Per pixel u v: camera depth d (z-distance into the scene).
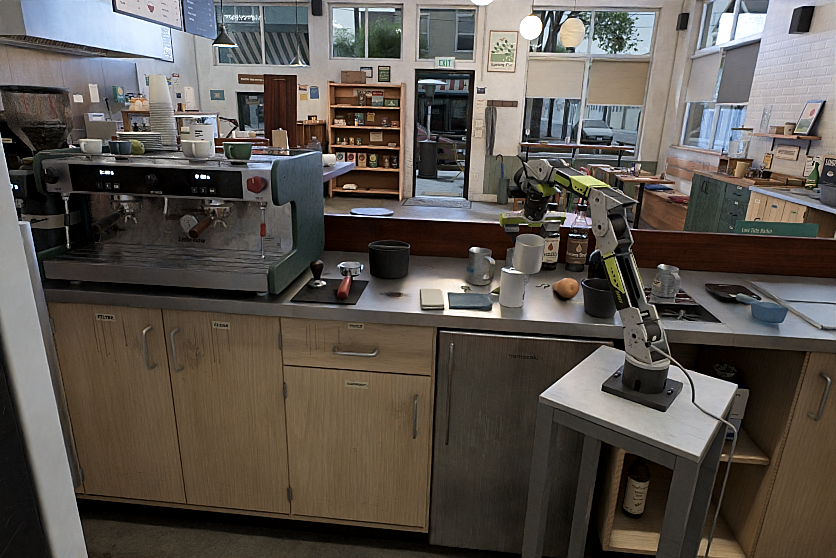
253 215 1.768
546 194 1.415
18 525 0.639
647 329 1.183
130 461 1.846
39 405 0.660
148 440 1.810
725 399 1.206
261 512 1.860
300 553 1.841
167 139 2.210
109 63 6.935
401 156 8.870
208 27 5.827
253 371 1.687
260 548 1.856
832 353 1.484
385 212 3.887
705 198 5.814
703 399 1.203
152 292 1.648
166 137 2.203
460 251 2.136
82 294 1.640
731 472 1.860
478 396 1.643
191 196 1.593
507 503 1.753
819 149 4.704
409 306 1.598
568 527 1.758
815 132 4.774
